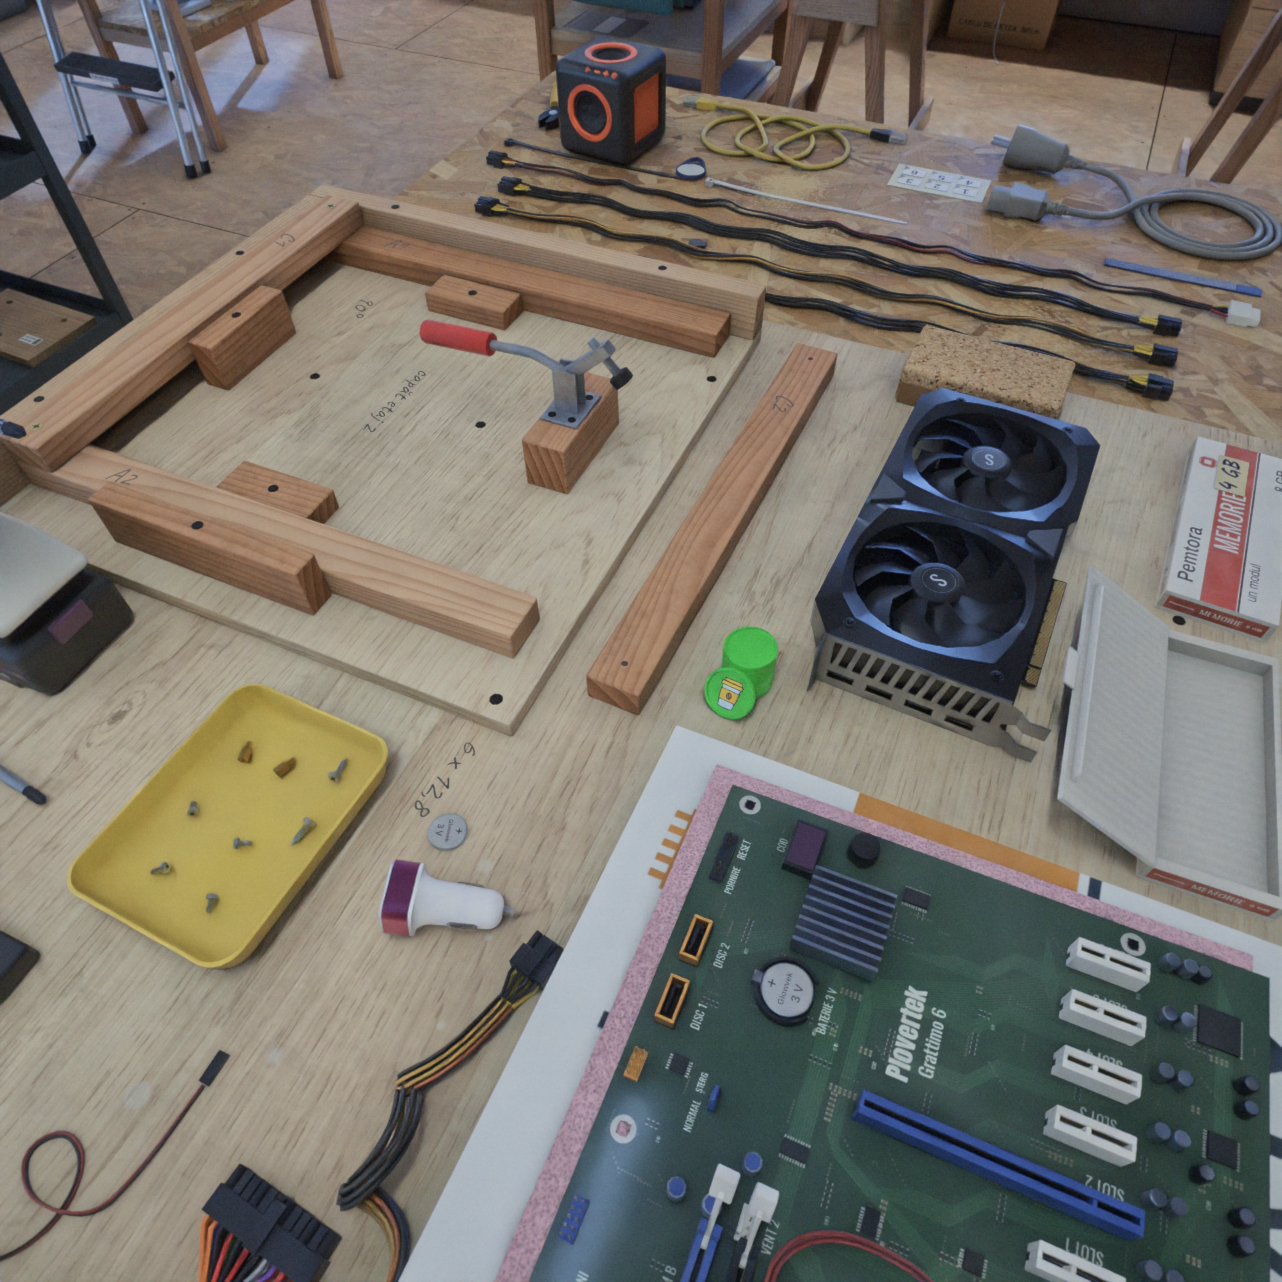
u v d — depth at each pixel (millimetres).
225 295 660
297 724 486
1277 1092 317
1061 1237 286
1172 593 528
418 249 738
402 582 513
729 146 967
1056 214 860
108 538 564
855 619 483
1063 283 798
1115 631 486
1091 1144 293
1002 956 341
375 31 3299
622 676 487
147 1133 370
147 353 616
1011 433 586
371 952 416
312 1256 336
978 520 534
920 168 932
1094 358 729
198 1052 389
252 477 575
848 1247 285
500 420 634
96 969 412
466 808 461
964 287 795
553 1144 304
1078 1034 324
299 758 477
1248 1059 318
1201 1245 285
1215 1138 302
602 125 915
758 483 581
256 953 416
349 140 2747
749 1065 318
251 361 666
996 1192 294
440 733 489
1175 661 512
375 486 593
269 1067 386
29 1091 380
